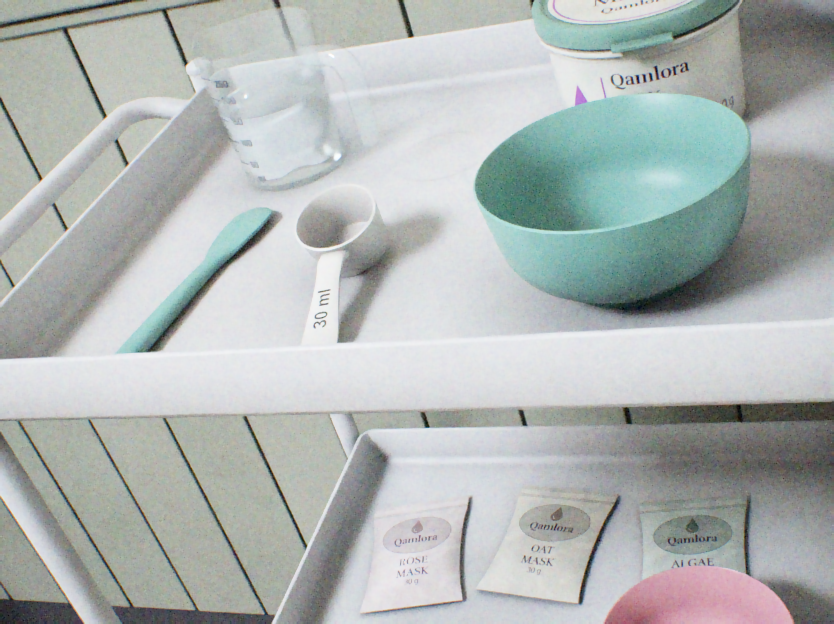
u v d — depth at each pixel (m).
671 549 0.823
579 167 0.550
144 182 0.711
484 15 0.807
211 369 0.501
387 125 0.732
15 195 1.038
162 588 1.368
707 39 0.566
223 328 0.579
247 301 0.595
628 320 0.492
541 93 0.708
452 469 0.970
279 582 1.293
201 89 0.779
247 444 1.161
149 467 1.229
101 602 0.658
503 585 0.842
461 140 0.684
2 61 0.949
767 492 0.853
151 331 0.578
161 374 0.512
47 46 0.927
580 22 0.574
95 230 0.664
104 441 1.223
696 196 0.528
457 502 0.929
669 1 0.565
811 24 0.670
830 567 0.781
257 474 1.186
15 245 1.078
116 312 0.624
